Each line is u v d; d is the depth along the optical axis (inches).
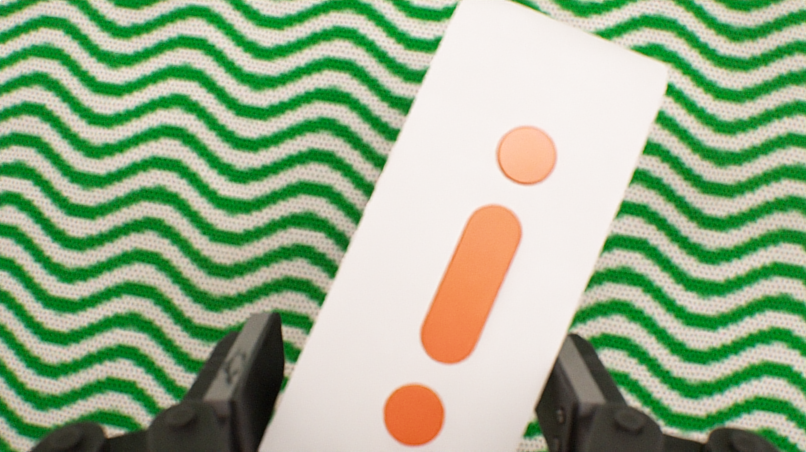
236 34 7.78
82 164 7.72
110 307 7.52
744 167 7.32
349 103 7.63
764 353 7.11
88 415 7.41
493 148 4.48
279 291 7.44
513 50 4.54
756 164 7.32
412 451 4.30
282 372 5.37
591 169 4.43
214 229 7.55
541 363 4.31
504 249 4.37
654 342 7.18
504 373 4.32
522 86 4.51
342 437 4.33
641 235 7.31
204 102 7.72
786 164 7.30
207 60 7.77
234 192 7.59
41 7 7.95
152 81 7.78
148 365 7.43
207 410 3.69
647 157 7.39
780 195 7.27
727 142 7.36
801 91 7.38
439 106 4.52
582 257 4.37
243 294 7.46
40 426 7.42
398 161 4.50
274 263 7.48
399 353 4.37
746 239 7.24
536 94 4.50
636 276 7.26
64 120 7.78
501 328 4.35
